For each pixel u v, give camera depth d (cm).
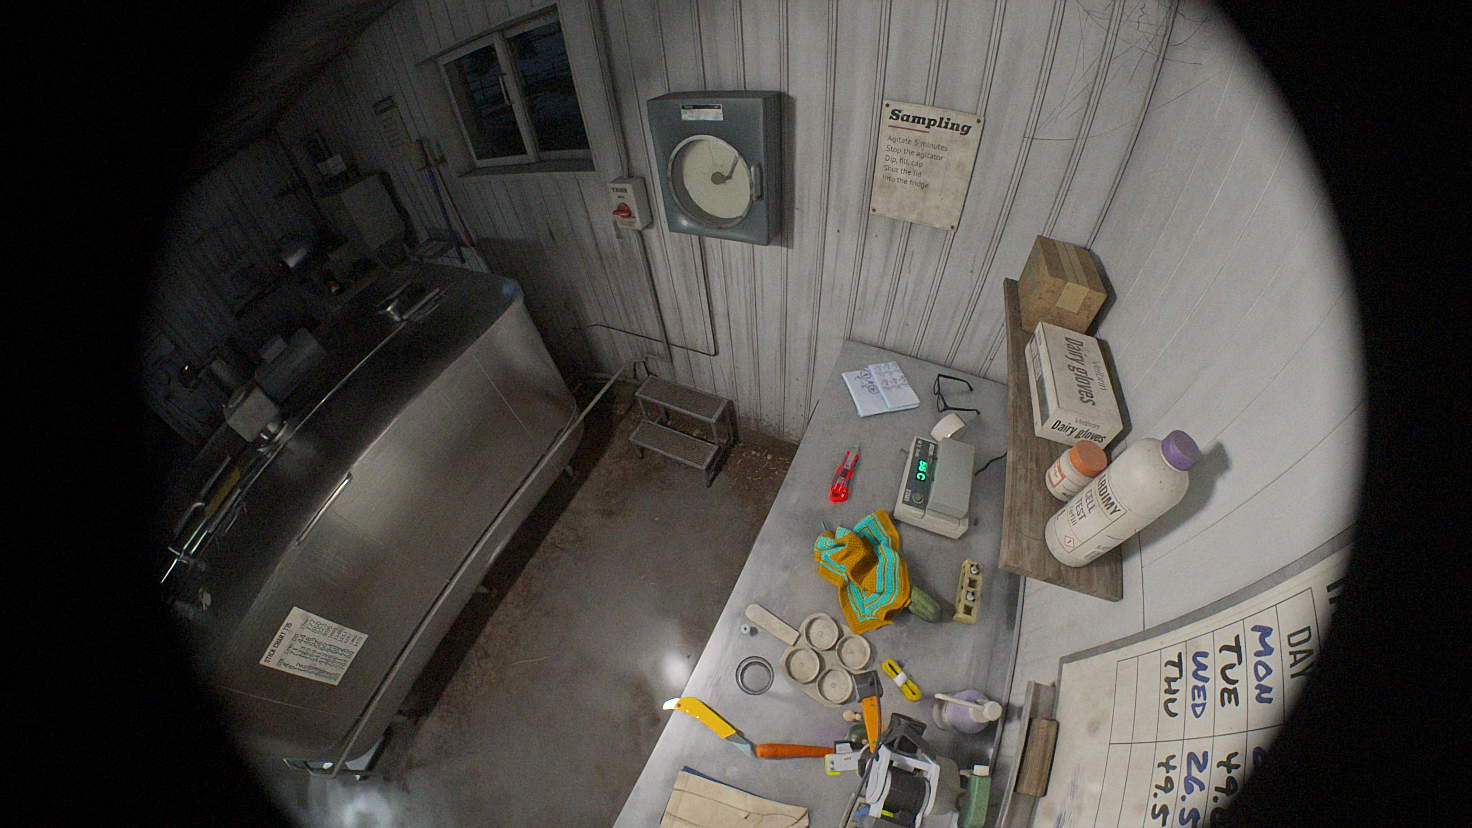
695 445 196.8
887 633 76.5
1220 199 33.2
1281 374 22.9
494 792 111.2
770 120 86.4
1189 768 17.9
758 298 142.0
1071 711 39.4
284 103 141.4
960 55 64.4
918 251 103.8
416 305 122.4
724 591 168.7
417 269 148.1
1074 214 76.5
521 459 143.6
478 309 119.1
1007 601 74.3
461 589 126.7
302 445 84.8
